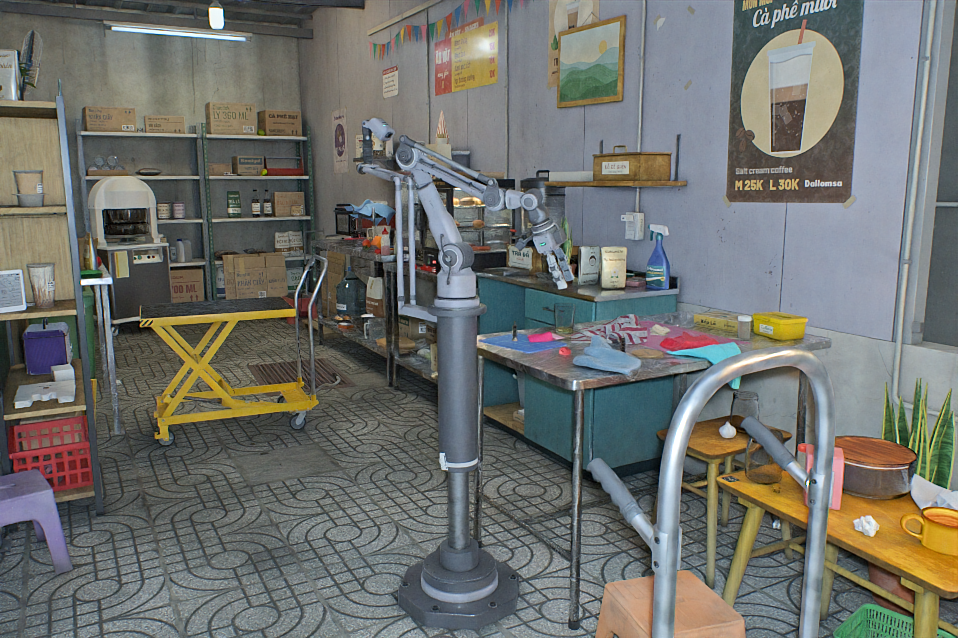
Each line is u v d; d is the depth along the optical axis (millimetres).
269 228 7888
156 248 6504
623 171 3136
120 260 6278
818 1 2549
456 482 2233
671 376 3288
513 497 3056
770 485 1895
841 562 2522
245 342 6067
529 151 4174
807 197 2653
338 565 2520
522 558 2560
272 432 3870
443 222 2116
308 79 7550
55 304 2886
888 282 2422
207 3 6865
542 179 3687
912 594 2181
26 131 2855
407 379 4899
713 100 2990
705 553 2588
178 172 7387
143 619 2213
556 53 3873
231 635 2133
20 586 2399
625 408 3189
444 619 2154
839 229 2557
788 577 2429
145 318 3519
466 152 4714
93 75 6920
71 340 4739
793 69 2656
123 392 4629
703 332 2592
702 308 3142
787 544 2005
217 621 2201
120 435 3836
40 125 2874
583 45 3650
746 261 2917
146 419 4095
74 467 3119
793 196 2704
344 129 6752
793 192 2702
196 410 4253
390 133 2420
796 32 2632
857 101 2460
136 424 4011
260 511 2938
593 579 2423
